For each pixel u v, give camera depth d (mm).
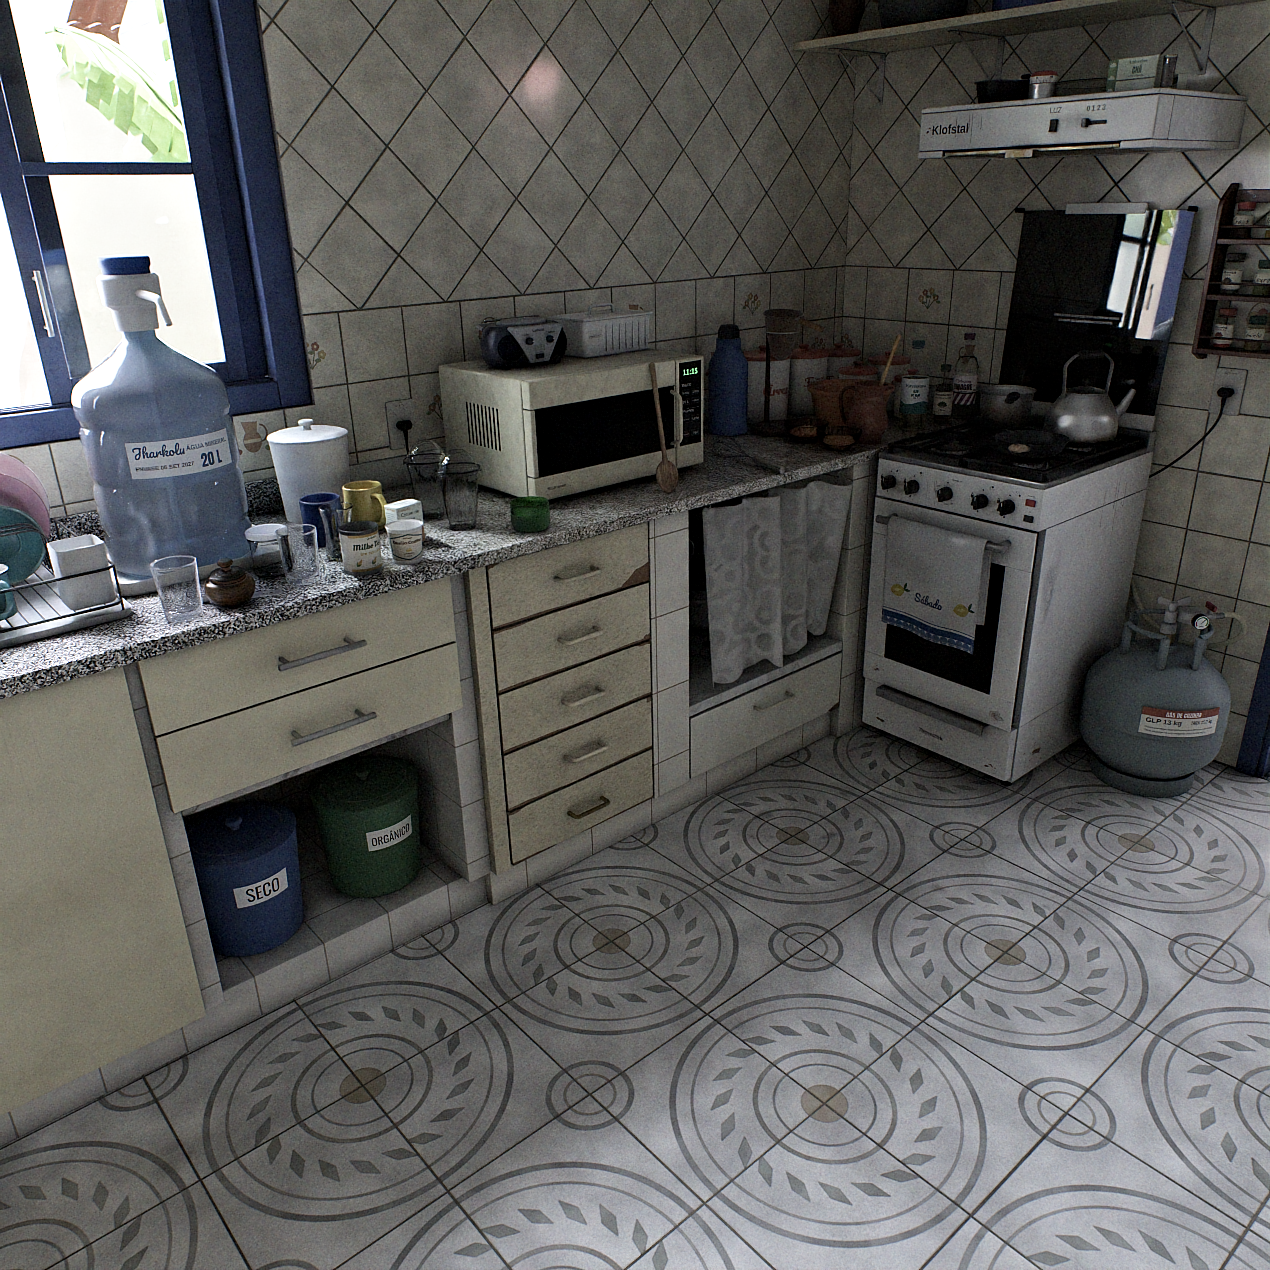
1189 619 2703
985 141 2509
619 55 2658
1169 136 2273
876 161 3259
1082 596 2780
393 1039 2054
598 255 2790
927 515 2737
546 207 2643
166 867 1842
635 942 2305
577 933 2339
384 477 2538
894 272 3319
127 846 1784
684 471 2640
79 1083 1902
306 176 2234
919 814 2753
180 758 1802
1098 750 2822
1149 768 2734
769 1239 1643
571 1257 1623
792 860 2576
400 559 2003
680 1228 1664
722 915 2385
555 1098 1910
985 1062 1966
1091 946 2260
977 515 2630
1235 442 2695
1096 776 2906
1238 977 2162
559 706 2352
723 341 2937
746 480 2543
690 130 2874
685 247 2980
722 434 3017
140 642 1678
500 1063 1991
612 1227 1668
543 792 2396
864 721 3121
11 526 1840
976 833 2666
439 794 2350
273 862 2089
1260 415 2634
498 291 2621
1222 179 2554
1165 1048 1988
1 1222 1701
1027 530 2561
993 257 3055
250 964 2118
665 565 2448
